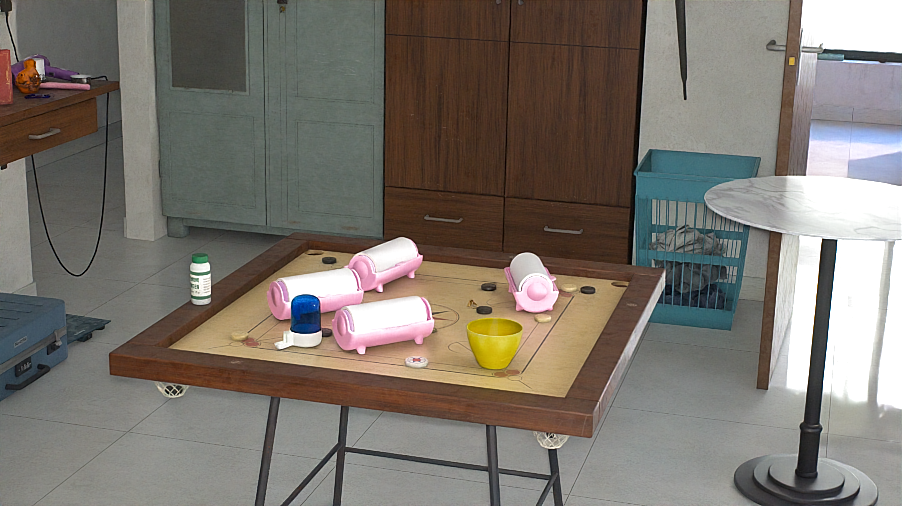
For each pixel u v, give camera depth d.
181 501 3.394
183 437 3.757
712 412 4.004
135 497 3.409
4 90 3.943
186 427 3.821
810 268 5.410
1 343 3.906
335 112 5.265
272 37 5.255
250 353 2.548
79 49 7.030
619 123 4.961
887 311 4.922
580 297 2.907
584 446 3.758
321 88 5.255
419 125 5.166
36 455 3.627
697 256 4.636
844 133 8.026
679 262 4.877
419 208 5.252
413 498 3.437
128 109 5.453
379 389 2.348
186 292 4.955
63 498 3.396
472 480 3.542
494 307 2.832
